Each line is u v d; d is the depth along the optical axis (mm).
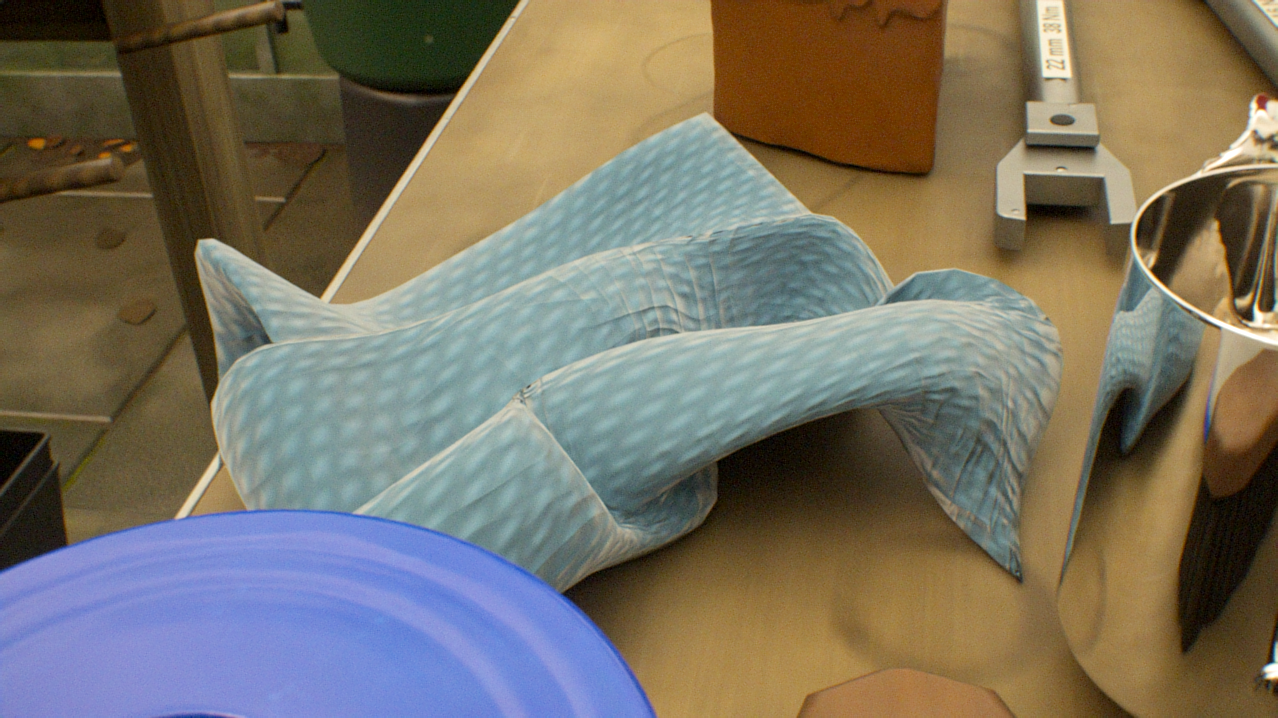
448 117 538
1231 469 232
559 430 325
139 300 2140
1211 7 561
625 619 315
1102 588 266
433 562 180
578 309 345
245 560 182
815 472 352
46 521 1107
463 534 280
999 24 578
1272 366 221
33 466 1082
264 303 321
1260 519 233
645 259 362
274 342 314
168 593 178
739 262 375
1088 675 277
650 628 312
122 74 957
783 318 389
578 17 612
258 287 325
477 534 280
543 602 173
